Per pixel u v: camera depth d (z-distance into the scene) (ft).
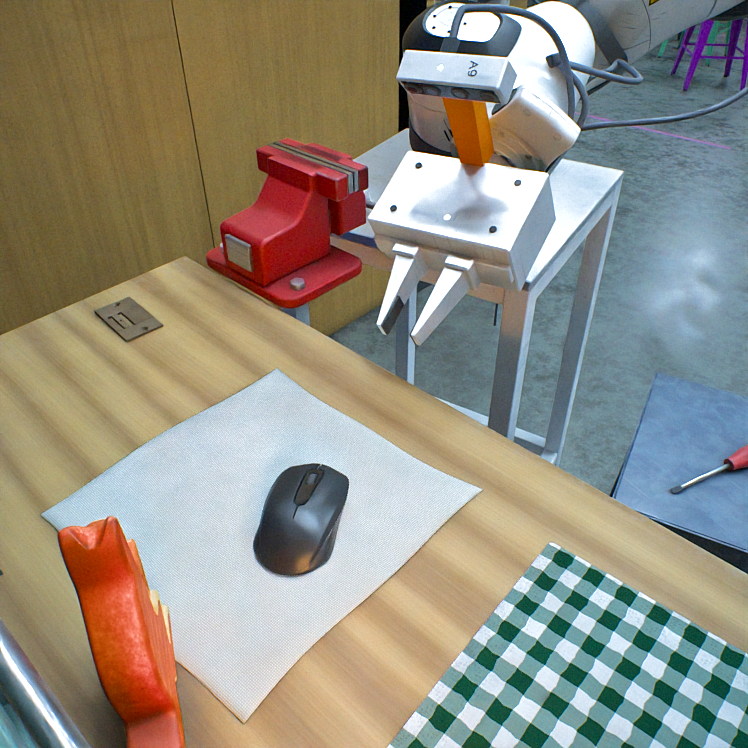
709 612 1.541
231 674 1.434
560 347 7.314
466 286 1.909
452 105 1.797
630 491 2.864
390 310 1.901
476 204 1.878
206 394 2.163
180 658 1.463
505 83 1.648
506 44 2.029
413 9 6.354
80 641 1.500
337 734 1.341
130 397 2.155
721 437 3.112
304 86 5.805
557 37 1.908
